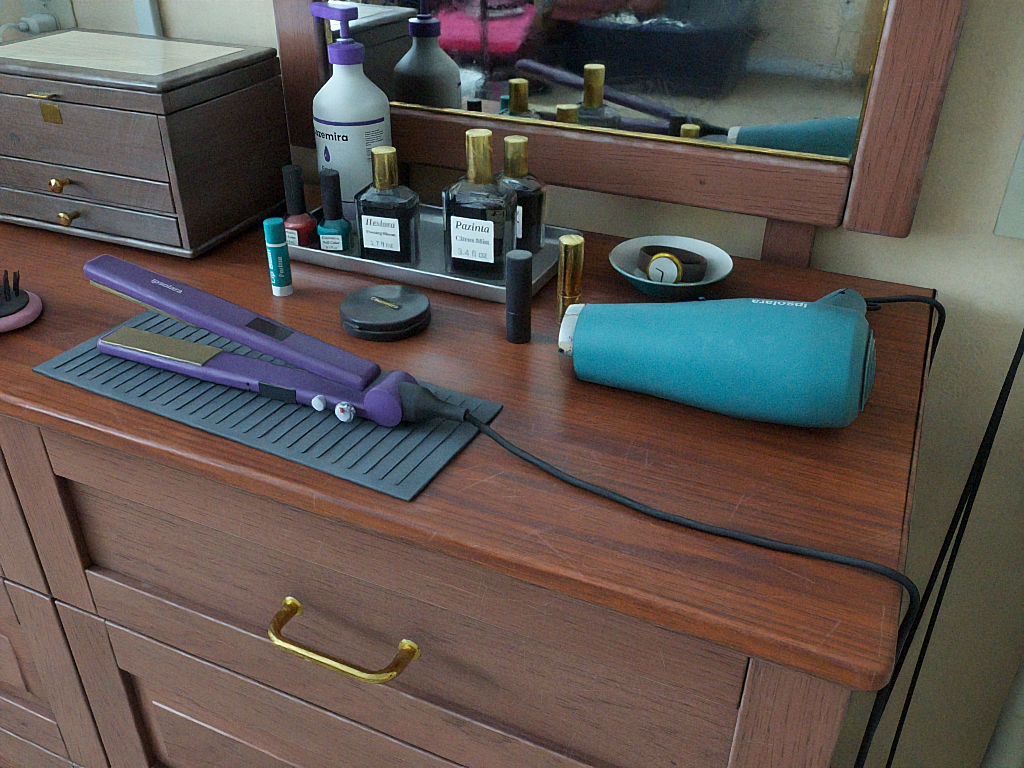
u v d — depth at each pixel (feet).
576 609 1.730
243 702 2.434
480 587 1.815
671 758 1.862
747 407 1.916
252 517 2.025
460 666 2.012
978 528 3.014
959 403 2.841
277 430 1.966
